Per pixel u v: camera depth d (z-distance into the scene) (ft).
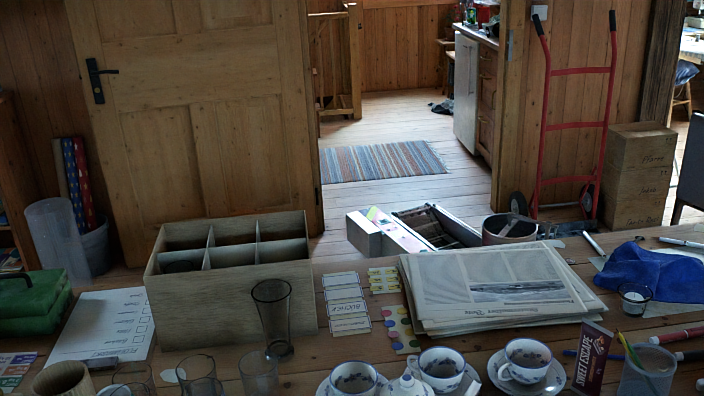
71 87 8.975
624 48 9.765
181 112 8.892
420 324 3.918
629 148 9.369
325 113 16.670
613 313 3.965
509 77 9.697
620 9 9.470
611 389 3.309
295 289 3.754
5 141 8.580
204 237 4.328
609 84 9.084
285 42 8.848
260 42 8.752
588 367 3.134
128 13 8.122
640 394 3.055
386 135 15.483
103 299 4.421
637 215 9.962
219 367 3.673
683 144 13.808
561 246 4.840
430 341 3.808
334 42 19.009
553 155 10.468
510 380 3.410
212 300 3.705
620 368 3.463
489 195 11.683
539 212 10.877
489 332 3.859
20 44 8.610
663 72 9.880
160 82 8.609
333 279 4.552
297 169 9.747
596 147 10.504
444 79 18.834
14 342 3.990
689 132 8.502
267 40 8.767
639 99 10.157
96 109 8.522
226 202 9.659
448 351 3.423
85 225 9.493
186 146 9.119
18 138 9.007
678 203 8.990
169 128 8.932
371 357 3.693
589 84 9.969
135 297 4.428
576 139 10.389
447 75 18.398
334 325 4.010
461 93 13.849
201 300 3.694
